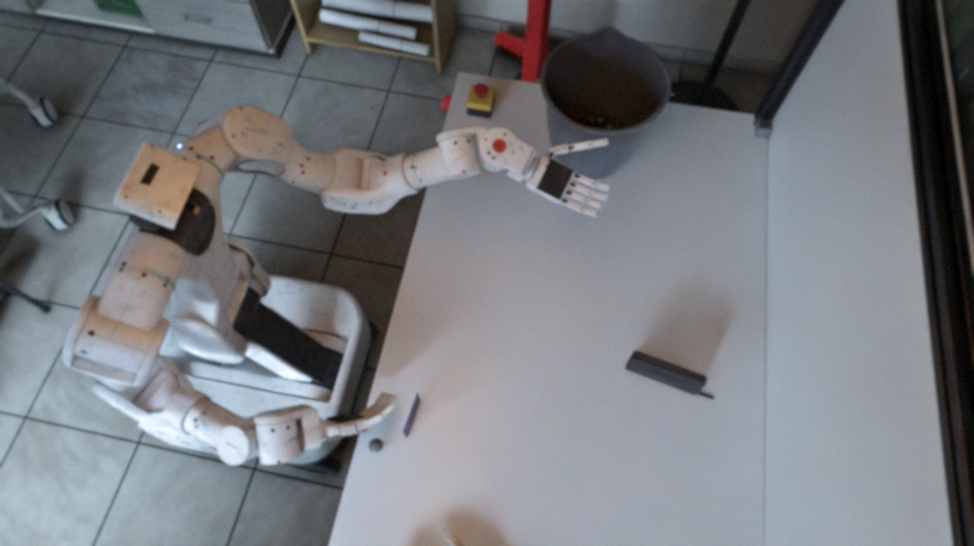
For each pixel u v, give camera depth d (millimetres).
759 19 2647
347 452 2181
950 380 821
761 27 2678
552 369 1562
